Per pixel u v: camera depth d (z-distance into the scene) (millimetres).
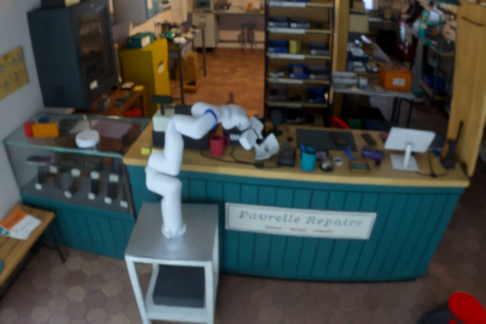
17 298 2208
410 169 1713
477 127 1454
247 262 2238
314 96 3316
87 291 2316
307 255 2083
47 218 2358
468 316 1327
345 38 3173
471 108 1526
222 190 2024
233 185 1987
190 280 2007
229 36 7601
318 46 3232
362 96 4449
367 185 1749
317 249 2043
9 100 2451
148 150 2098
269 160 1931
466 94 1586
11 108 2480
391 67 3009
